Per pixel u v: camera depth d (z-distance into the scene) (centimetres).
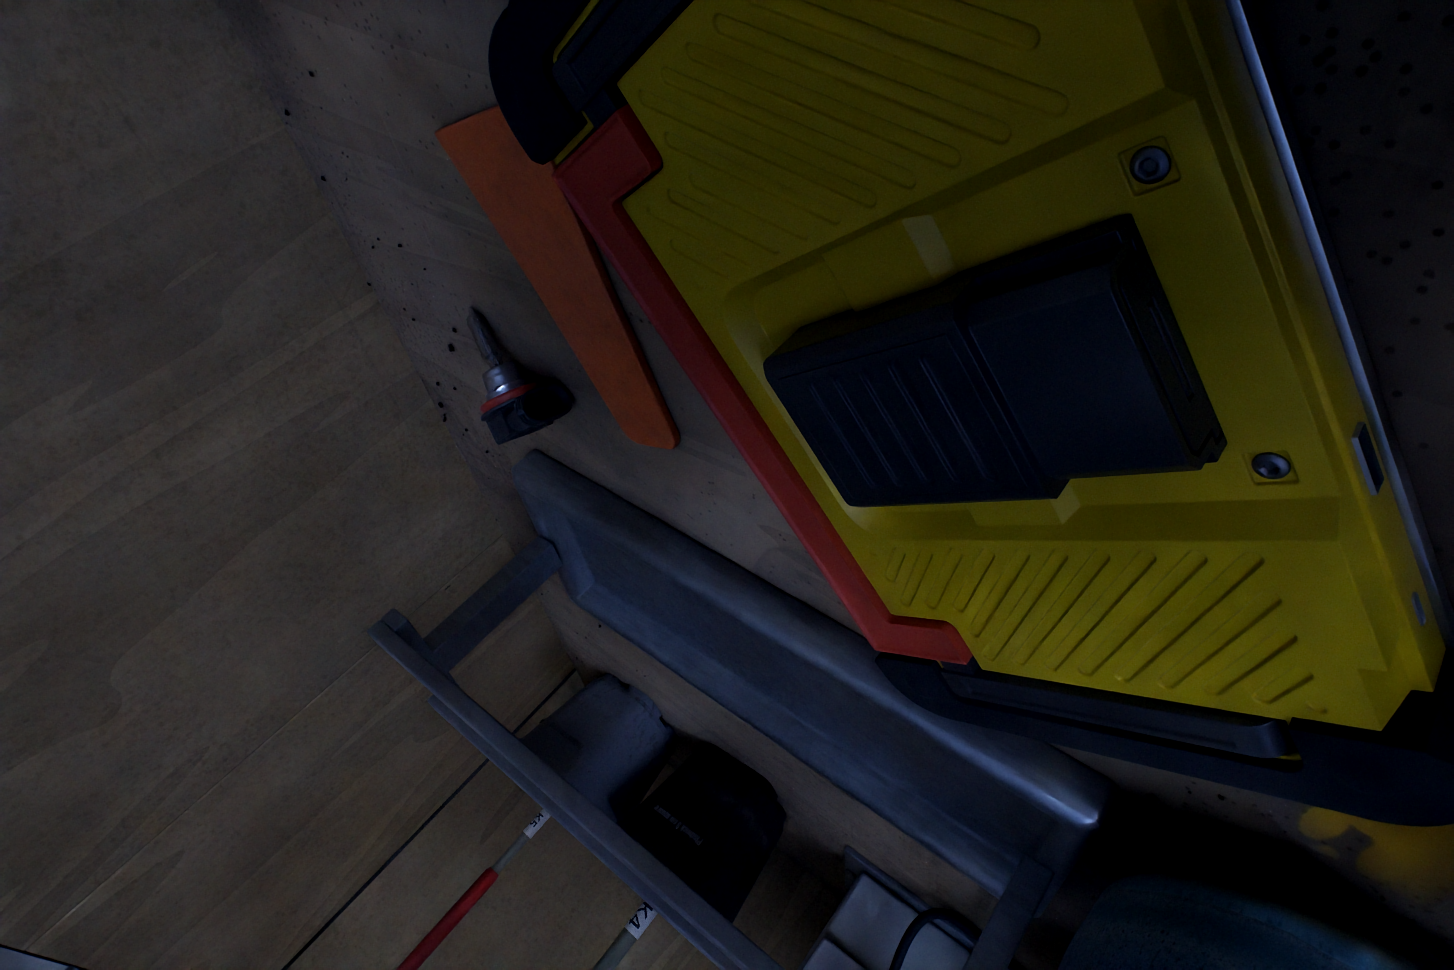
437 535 58.7
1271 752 16.1
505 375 33.7
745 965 25.8
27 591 39.3
